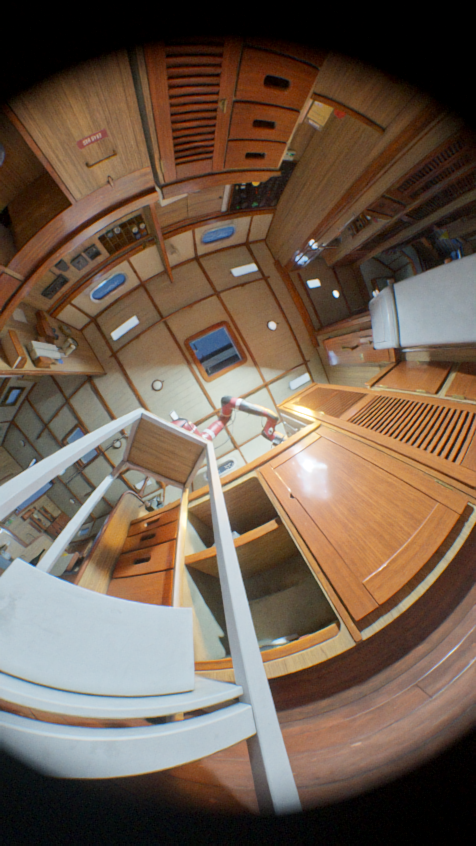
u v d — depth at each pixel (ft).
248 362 5.395
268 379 5.678
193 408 5.597
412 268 3.110
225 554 0.682
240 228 2.758
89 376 4.269
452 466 0.578
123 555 1.812
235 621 0.345
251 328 4.989
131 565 1.576
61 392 4.193
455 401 0.843
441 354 1.387
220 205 1.824
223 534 0.826
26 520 3.696
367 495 1.072
